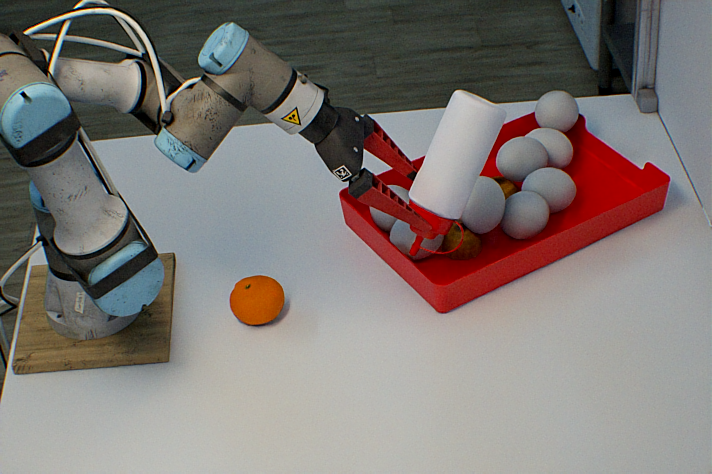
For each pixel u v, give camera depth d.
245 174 1.860
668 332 1.545
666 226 1.708
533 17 3.863
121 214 1.387
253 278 1.597
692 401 1.450
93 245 1.367
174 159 1.379
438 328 1.576
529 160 1.724
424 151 1.879
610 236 1.698
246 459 1.423
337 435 1.445
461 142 1.487
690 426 1.420
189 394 1.510
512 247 1.685
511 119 1.934
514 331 1.564
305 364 1.539
